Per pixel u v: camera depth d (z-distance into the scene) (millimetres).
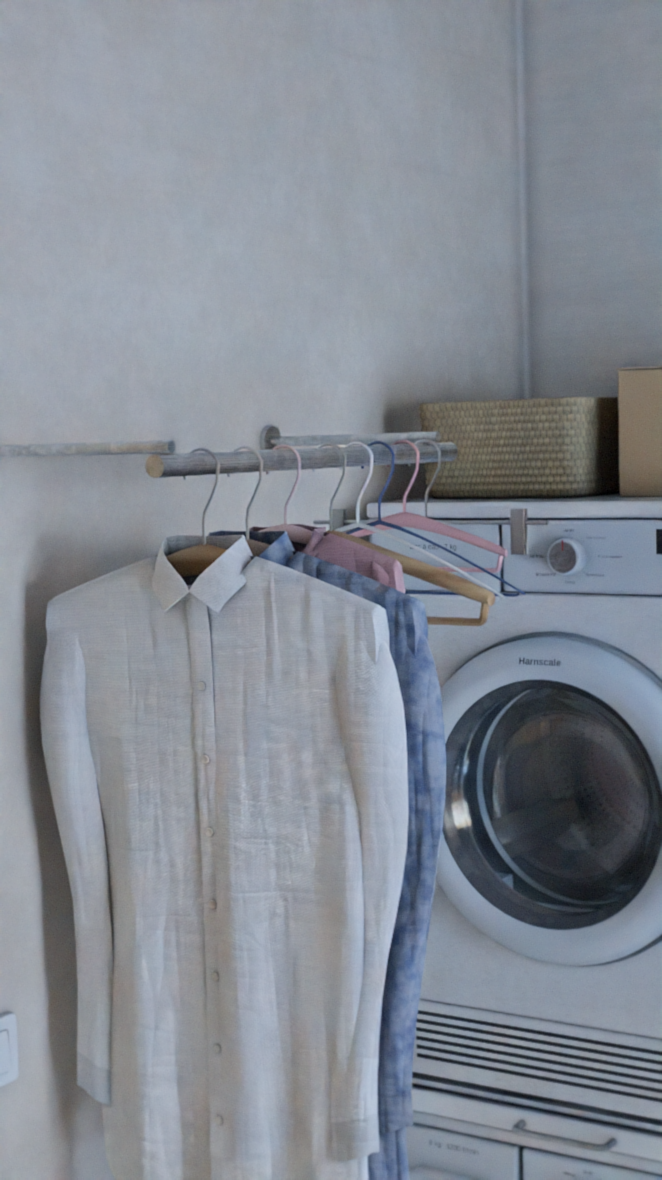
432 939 2658
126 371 2299
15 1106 2158
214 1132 2040
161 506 2362
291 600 1922
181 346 2390
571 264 3122
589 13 3065
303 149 2613
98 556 2262
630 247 3061
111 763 2083
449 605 2595
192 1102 2066
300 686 1927
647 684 2409
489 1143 2655
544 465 2602
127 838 2070
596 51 3064
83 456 2235
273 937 1981
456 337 2988
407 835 1969
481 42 3037
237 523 2500
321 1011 1951
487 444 2646
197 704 2002
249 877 1980
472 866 2580
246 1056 1999
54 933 2209
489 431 2642
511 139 3131
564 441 2581
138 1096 2090
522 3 3130
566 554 2460
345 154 2704
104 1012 2124
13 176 2124
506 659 2500
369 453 2232
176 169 2374
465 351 3013
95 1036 2133
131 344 2306
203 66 2417
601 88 3065
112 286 2273
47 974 2200
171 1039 2071
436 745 1942
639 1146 2508
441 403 2678
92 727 2098
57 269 2189
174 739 2026
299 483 2622
